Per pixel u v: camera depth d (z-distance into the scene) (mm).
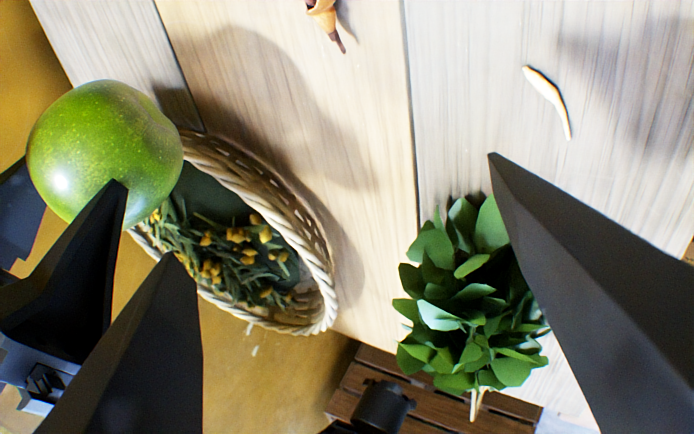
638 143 225
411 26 242
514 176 80
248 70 321
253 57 310
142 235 546
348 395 1276
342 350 1364
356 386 1289
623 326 53
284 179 396
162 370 82
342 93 298
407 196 341
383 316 491
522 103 244
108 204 214
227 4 286
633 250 58
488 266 305
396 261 406
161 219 430
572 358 76
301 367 1155
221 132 389
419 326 303
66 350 198
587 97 223
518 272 298
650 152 225
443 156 298
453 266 280
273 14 276
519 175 80
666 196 237
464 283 319
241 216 406
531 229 73
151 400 77
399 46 254
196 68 344
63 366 185
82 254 209
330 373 1333
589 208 67
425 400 1229
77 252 207
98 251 216
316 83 302
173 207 432
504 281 307
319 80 299
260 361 975
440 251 275
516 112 250
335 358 1334
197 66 342
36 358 174
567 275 65
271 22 282
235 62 321
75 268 208
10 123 415
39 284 187
